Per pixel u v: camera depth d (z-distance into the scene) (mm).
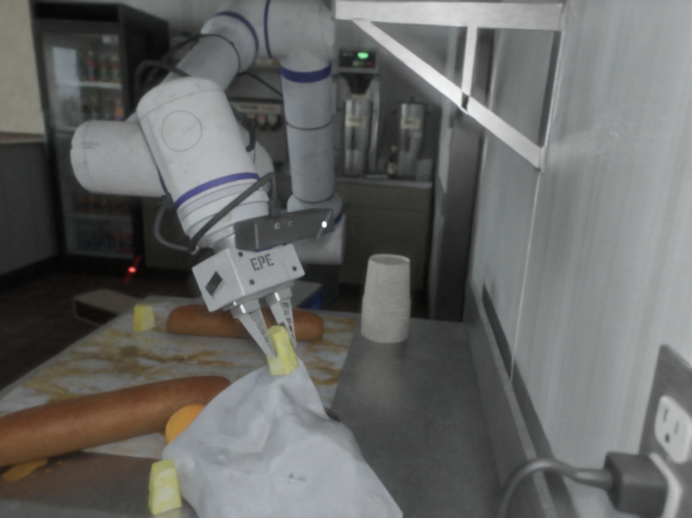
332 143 1323
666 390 314
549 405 566
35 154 3918
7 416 642
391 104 4208
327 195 1404
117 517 251
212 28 1026
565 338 527
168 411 697
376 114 4049
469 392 847
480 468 664
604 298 433
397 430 735
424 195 3663
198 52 917
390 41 669
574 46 581
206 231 501
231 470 544
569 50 599
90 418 658
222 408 625
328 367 904
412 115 3849
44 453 638
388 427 741
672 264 328
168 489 567
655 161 362
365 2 661
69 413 653
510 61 997
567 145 573
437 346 1013
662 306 336
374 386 851
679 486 295
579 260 502
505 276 869
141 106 559
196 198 542
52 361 889
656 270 348
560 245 568
